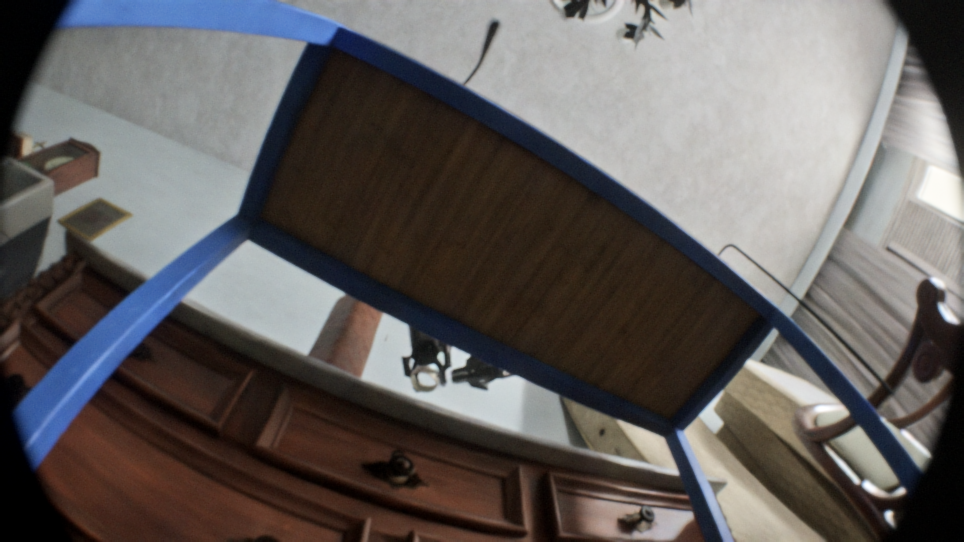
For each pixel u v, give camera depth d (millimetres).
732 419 1937
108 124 2105
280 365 671
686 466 674
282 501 464
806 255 2793
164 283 381
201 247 466
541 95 2368
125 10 134
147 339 558
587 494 719
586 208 610
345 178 588
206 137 2395
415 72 502
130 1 133
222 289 1495
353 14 2141
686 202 2631
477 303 670
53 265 514
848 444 642
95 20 116
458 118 557
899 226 2076
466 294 664
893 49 1969
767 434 1657
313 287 1813
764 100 2321
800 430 760
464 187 597
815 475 1278
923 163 1877
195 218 1790
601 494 730
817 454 662
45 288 464
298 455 550
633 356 718
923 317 446
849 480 544
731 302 679
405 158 578
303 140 563
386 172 586
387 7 2134
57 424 196
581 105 2390
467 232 623
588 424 1604
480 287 659
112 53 2045
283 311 1580
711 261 612
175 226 1654
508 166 585
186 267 423
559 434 1677
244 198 563
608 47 2240
